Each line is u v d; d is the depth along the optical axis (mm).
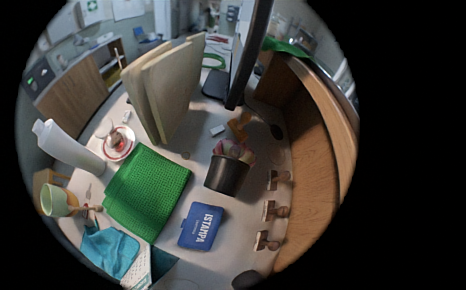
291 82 274
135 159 253
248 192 220
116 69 1587
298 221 116
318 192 105
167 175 235
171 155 274
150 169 242
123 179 222
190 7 3452
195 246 139
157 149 281
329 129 59
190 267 111
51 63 502
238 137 298
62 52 591
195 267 111
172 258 126
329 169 97
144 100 170
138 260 100
